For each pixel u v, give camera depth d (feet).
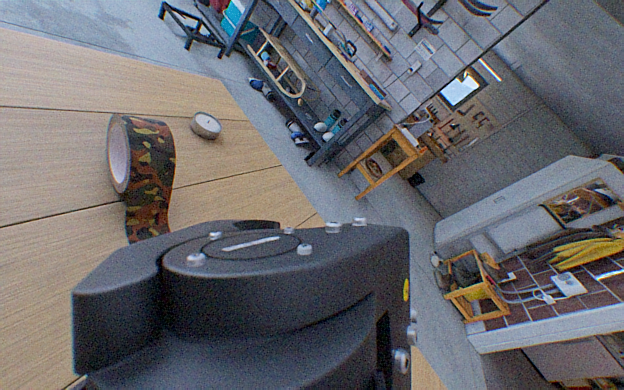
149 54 5.022
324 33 5.930
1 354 0.369
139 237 0.599
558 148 12.476
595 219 7.837
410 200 13.049
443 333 6.475
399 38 6.704
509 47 11.238
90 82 0.776
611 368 8.733
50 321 0.422
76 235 0.518
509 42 10.919
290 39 8.429
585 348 8.989
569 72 8.978
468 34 5.924
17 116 0.577
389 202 10.237
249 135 1.242
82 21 4.270
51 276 0.456
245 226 0.356
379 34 6.941
